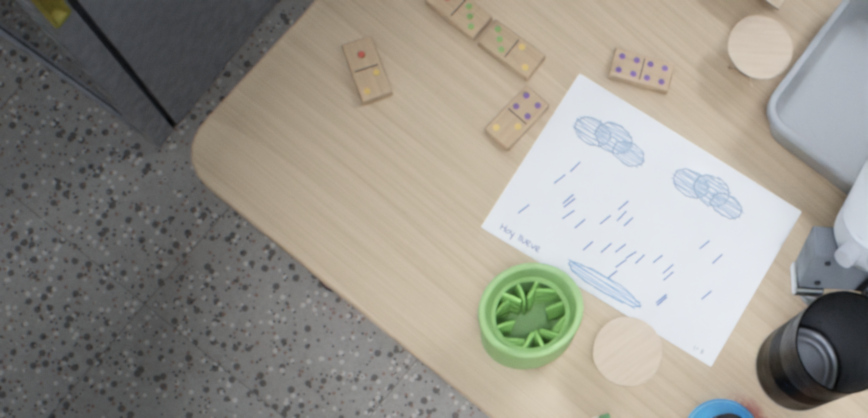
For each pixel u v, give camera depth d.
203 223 1.965
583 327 1.353
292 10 2.020
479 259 1.338
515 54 1.351
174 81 1.844
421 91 1.341
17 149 1.919
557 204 1.358
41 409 1.894
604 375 1.288
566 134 1.366
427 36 1.348
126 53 1.657
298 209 1.306
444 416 2.011
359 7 1.336
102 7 1.525
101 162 1.942
